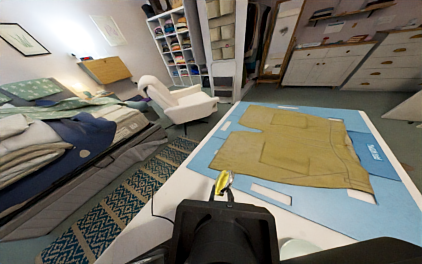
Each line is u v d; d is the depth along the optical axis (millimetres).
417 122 1226
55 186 855
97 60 2016
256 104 715
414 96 1104
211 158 433
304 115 555
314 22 1790
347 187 296
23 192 725
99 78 2114
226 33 1354
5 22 1412
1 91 1484
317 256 55
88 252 757
